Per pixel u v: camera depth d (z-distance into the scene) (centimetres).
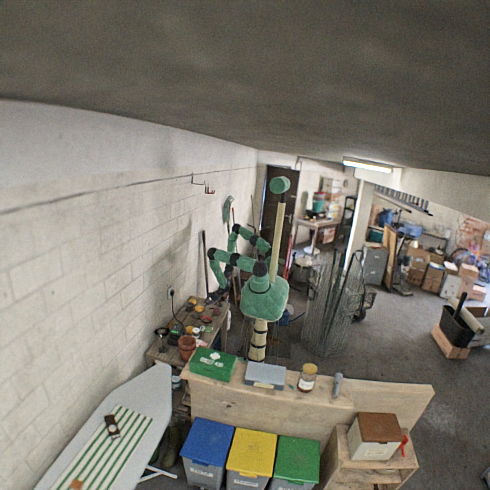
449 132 58.0
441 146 82.5
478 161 90.6
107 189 115.4
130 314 151.2
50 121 74.8
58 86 50.2
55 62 34.1
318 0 18.3
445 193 192.0
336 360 298.8
